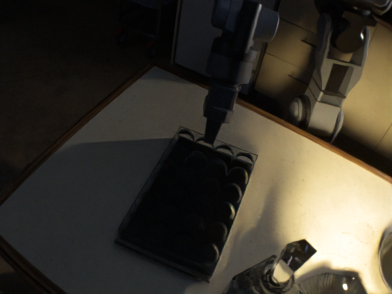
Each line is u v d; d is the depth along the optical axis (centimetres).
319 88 111.9
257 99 224.3
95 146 85.8
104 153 84.8
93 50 237.6
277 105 168.8
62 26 255.9
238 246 73.4
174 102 100.4
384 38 149.7
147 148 87.8
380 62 159.5
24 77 210.0
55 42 239.9
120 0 220.2
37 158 81.3
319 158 94.1
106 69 224.8
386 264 73.2
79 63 225.8
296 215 80.7
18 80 207.4
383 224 81.9
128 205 76.3
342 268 72.3
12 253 63.3
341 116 121.3
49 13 269.3
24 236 66.6
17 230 67.1
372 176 92.7
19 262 62.4
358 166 94.4
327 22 100.6
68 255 66.0
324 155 95.2
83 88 209.7
